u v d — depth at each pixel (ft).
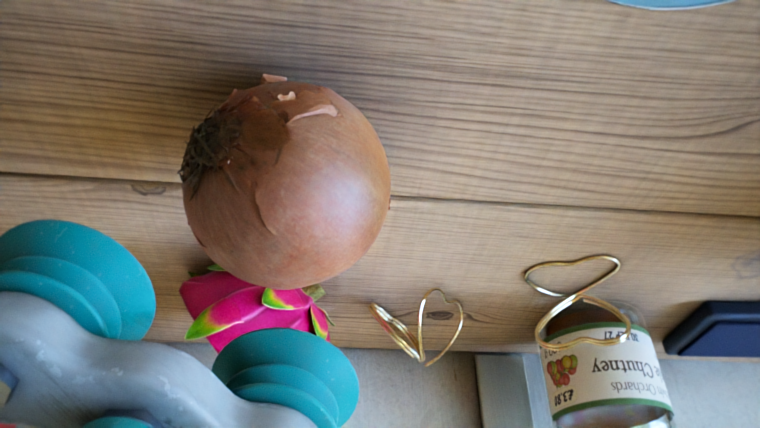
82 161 0.838
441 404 1.374
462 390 1.399
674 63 0.705
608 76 0.719
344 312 1.251
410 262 1.081
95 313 0.343
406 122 0.779
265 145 0.580
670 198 0.927
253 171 0.575
